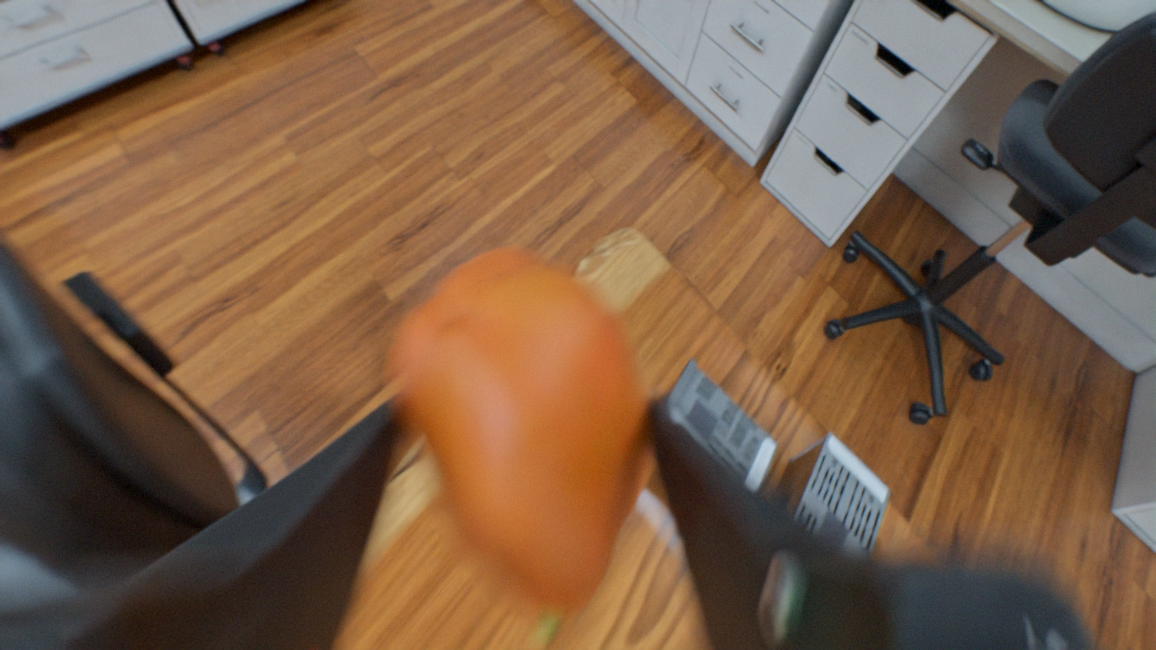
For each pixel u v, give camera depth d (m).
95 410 0.336
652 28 1.749
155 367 0.486
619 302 0.521
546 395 0.100
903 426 1.382
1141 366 1.563
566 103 1.803
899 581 0.051
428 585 0.380
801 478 0.405
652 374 0.488
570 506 0.105
